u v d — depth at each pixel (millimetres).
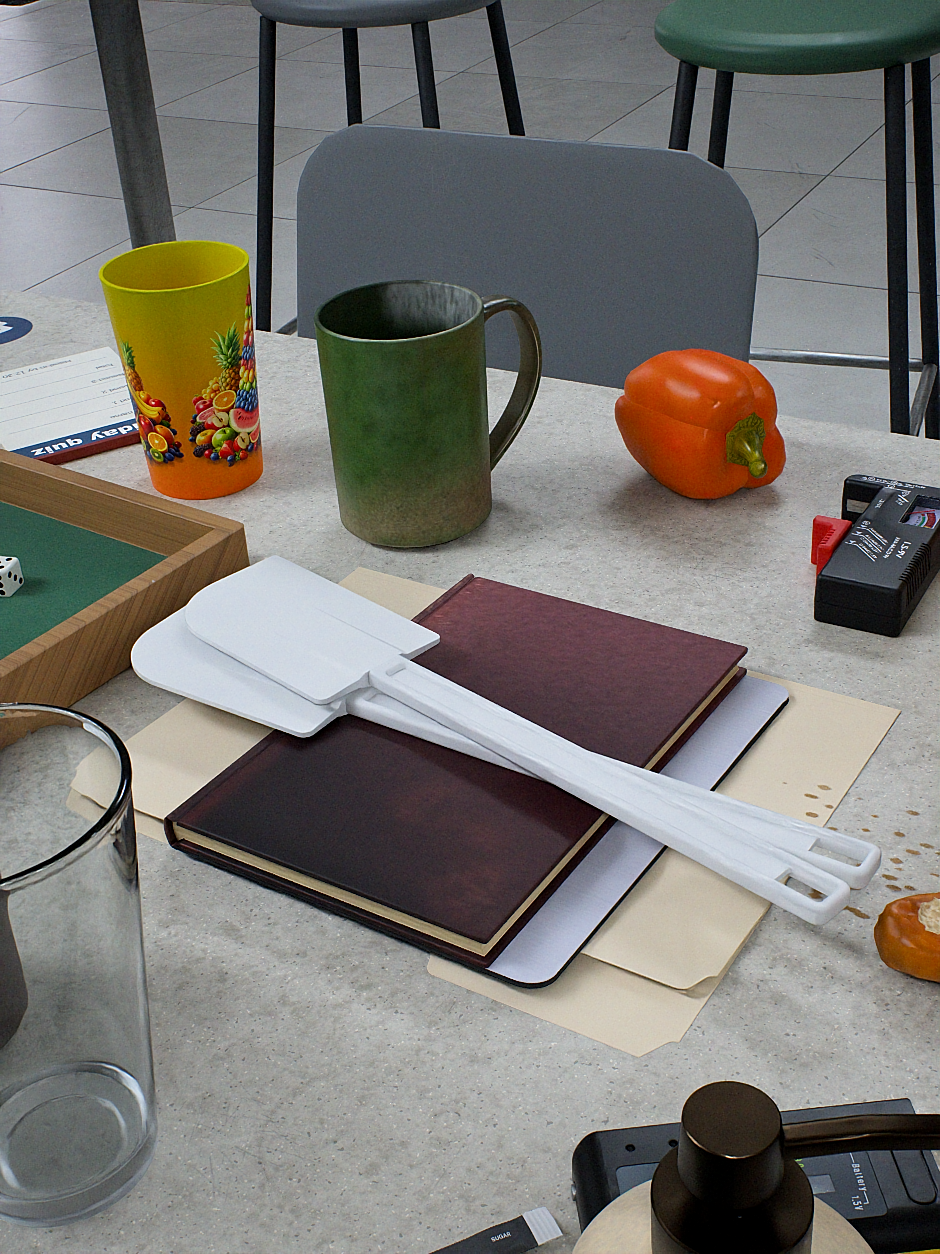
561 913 606
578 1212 494
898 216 1804
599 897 612
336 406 833
